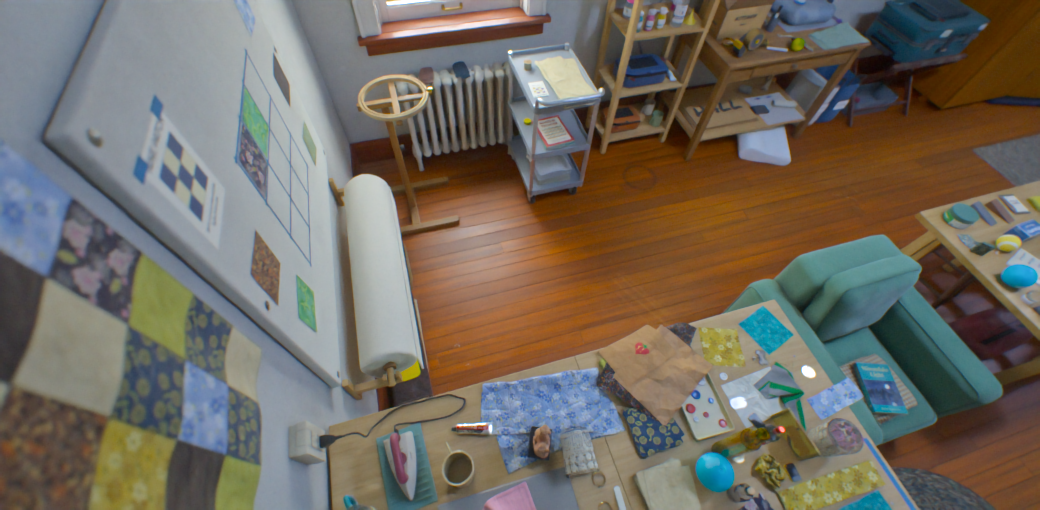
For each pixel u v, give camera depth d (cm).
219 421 64.1
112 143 56.2
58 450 39.7
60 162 51.3
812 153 311.1
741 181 293.0
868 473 114.2
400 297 159.9
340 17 214.6
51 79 52.8
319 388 120.4
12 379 37.1
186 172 71.9
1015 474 196.0
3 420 35.8
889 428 164.4
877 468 115.8
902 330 176.4
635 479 110.6
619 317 232.9
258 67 121.8
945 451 200.4
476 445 115.5
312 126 171.1
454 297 236.2
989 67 309.1
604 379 124.7
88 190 54.5
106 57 58.9
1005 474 195.8
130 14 66.7
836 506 110.4
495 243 257.5
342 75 238.7
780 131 310.2
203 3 94.6
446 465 107.5
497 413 120.0
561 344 223.2
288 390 99.9
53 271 43.2
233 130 94.9
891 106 345.4
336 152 226.1
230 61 102.3
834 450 109.8
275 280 98.6
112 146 56.0
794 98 321.1
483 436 116.8
